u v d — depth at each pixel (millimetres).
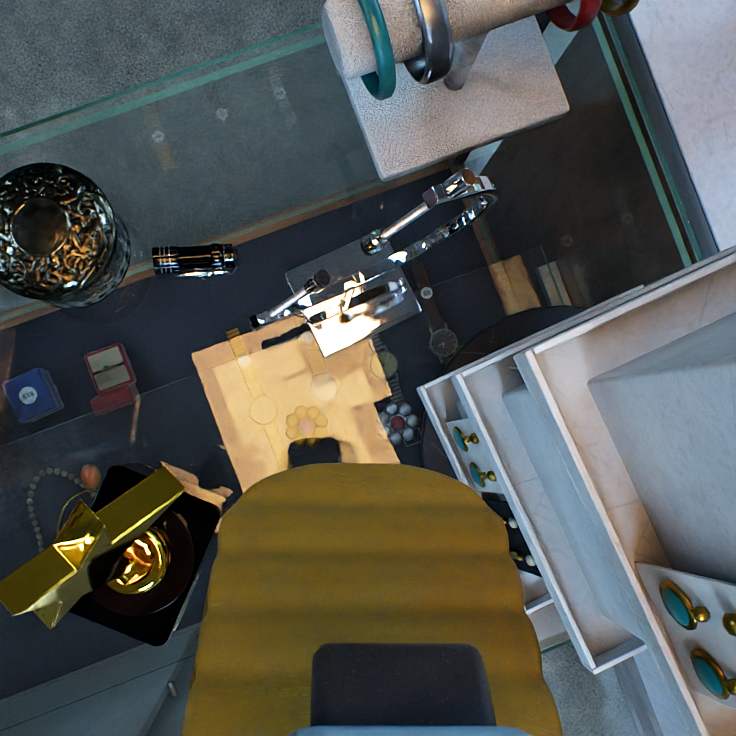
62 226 541
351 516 269
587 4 480
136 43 1545
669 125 651
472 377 450
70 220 543
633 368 284
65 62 1537
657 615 314
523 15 489
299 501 277
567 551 451
